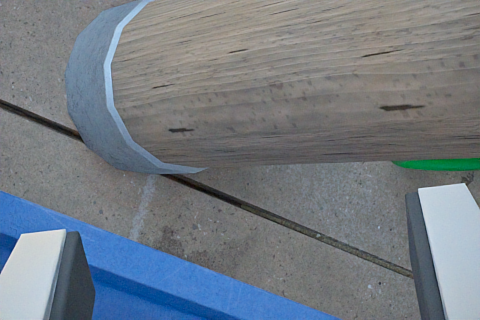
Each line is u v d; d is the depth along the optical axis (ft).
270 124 3.185
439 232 0.521
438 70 2.530
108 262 1.230
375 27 2.685
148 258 1.254
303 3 2.967
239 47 3.189
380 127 2.826
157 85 3.609
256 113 3.210
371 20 2.695
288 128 3.127
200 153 3.683
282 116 3.116
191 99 3.450
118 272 1.237
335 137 3.022
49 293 0.524
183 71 3.464
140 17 3.860
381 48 2.674
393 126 2.783
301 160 3.381
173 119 3.607
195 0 3.569
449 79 2.518
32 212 1.188
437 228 0.524
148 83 3.659
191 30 3.456
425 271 0.506
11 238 1.203
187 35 3.466
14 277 0.538
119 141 3.958
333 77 2.843
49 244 0.559
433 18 2.515
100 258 1.225
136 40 3.771
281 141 3.239
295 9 2.989
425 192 0.551
